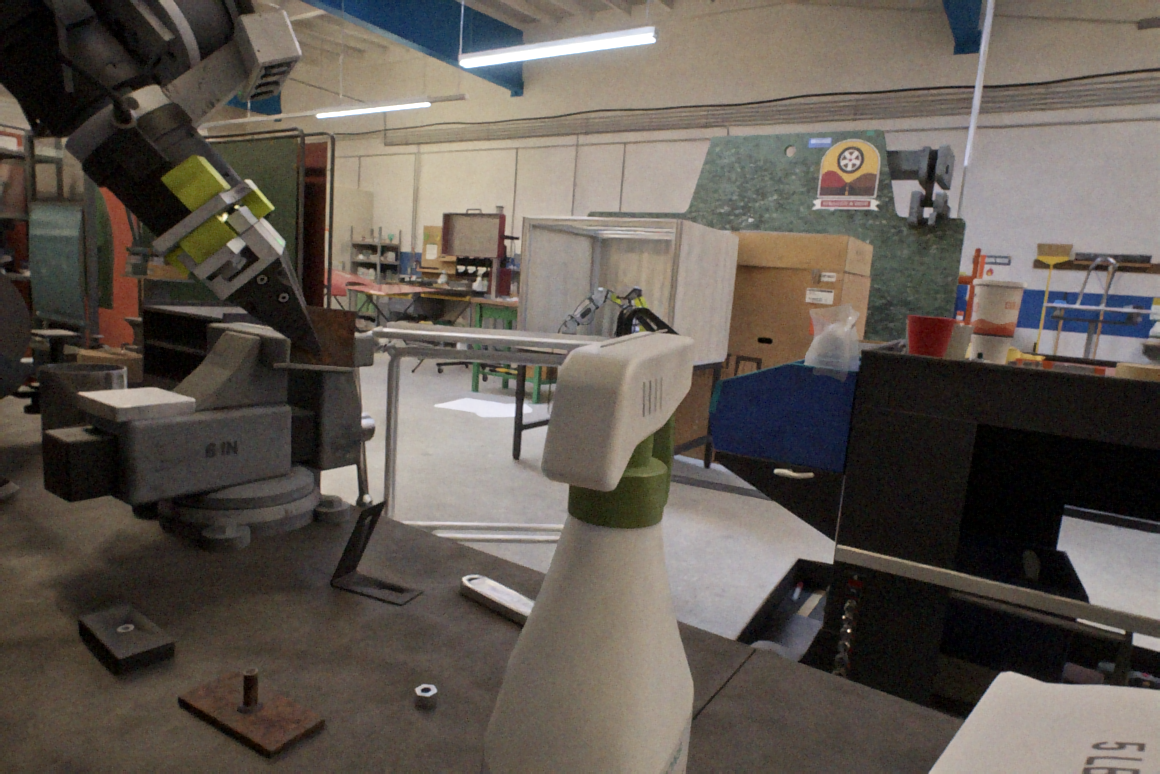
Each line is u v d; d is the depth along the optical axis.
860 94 7.742
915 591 1.227
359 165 12.332
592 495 0.231
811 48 7.987
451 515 3.238
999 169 7.076
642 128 9.197
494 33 9.652
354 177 12.452
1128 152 6.499
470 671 0.498
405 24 8.391
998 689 0.426
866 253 4.439
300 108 13.126
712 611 2.461
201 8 0.399
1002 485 1.748
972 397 1.158
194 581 0.601
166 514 0.704
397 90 11.686
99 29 0.354
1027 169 6.944
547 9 9.441
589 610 0.226
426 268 11.522
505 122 10.498
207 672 0.471
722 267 4.124
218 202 0.342
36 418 1.115
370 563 0.668
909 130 7.469
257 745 0.398
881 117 7.600
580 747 0.214
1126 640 1.207
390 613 0.574
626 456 0.213
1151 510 1.605
